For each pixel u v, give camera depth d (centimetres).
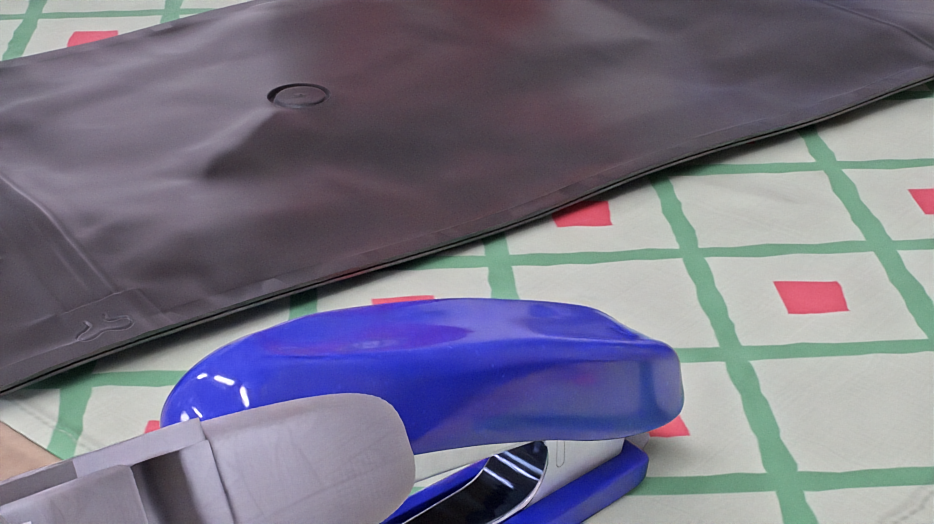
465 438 29.2
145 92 51.6
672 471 35.0
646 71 54.4
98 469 21.9
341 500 23.0
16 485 20.0
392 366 27.6
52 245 41.6
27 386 38.1
